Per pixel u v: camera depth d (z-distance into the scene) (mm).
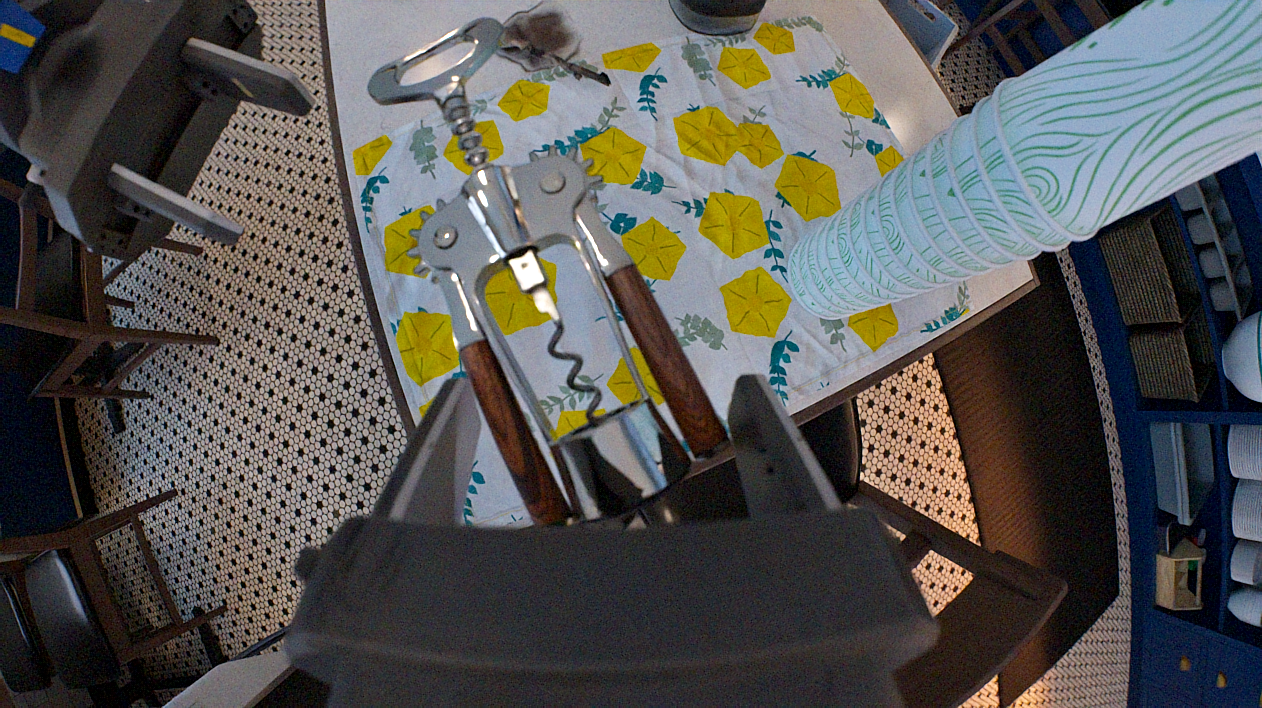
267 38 1127
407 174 338
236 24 111
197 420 999
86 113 75
